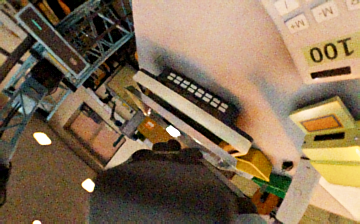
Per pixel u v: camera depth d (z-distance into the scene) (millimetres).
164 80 292
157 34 224
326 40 60
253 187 2198
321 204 299
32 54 432
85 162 2930
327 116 102
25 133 1799
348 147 80
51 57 408
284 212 172
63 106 2960
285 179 334
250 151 348
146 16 196
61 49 392
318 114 111
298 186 183
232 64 175
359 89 68
